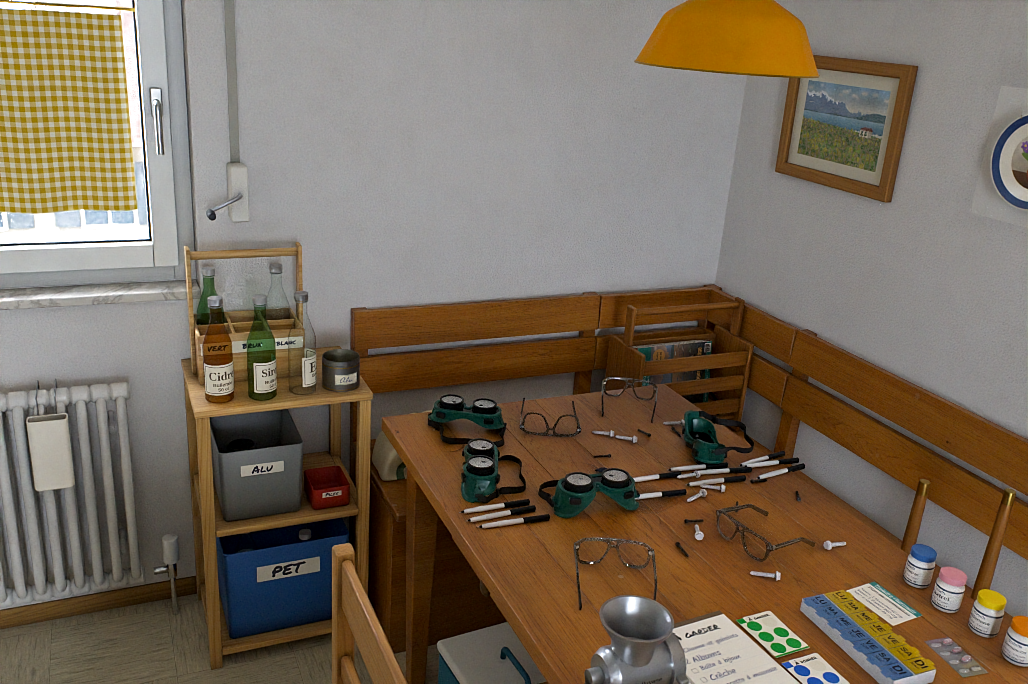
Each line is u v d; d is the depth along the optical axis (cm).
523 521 174.6
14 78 208.9
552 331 279.7
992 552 191.5
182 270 240.6
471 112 250.4
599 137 269.2
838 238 252.8
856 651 142.8
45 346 226.7
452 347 273.8
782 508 187.4
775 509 186.8
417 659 232.1
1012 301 205.6
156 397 242.6
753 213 285.0
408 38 236.5
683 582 160.2
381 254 254.2
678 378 290.1
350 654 149.6
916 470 228.0
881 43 233.5
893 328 237.6
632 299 287.7
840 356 249.1
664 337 298.3
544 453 203.4
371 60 234.6
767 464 204.4
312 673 239.0
